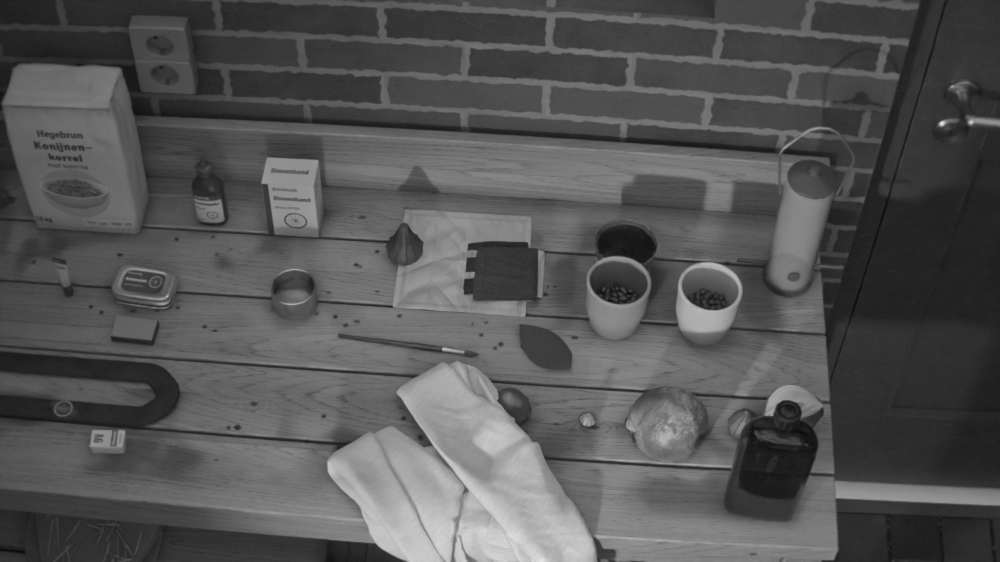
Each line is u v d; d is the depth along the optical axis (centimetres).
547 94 210.8
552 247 218.0
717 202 221.1
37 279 212.9
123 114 203.5
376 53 206.8
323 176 222.4
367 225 219.8
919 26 203.2
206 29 205.0
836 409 275.3
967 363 264.0
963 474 290.0
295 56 208.1
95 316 209.1
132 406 199.5
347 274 214.4
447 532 188.6
